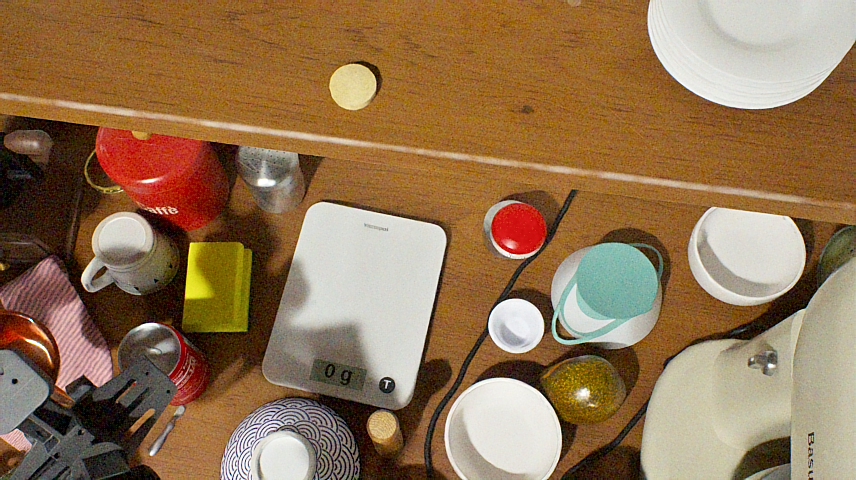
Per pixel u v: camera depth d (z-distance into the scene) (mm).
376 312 956
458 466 896
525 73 553
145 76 554
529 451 916
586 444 923
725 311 973
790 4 527
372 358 938
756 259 988
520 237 938
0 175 885
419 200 1021
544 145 535
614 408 877
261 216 1015
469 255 997
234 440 906
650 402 918
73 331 965
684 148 534
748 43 517
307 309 957
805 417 659
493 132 539
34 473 660
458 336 964
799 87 509
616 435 927
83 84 552
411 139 537
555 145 535
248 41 562
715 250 992
